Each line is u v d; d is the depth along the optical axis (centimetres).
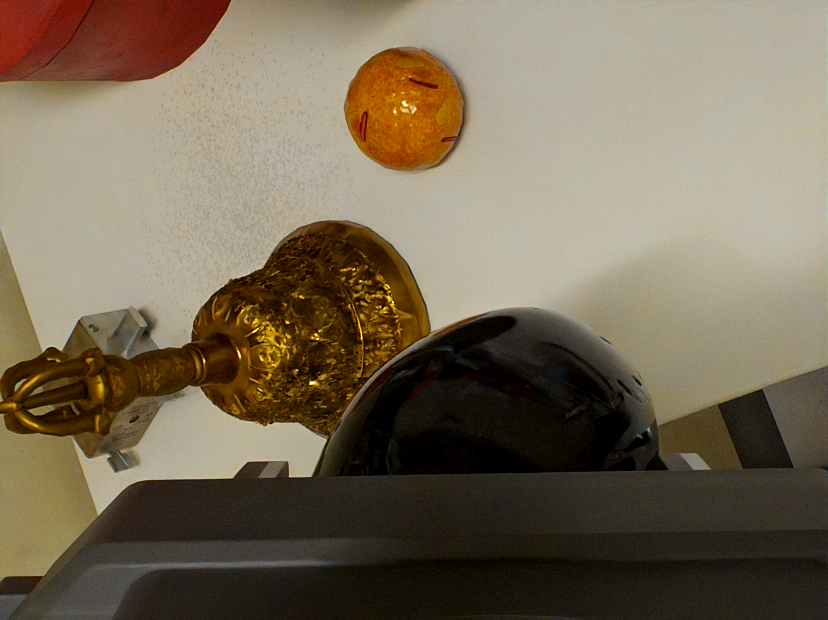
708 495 16.2
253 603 14.1
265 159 55.4
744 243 42.7
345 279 50.4
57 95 63.3
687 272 44.1
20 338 68.1
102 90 61.2
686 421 112.0
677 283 44.4
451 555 15.0
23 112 65.2
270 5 54.0
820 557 14.9
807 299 41.7
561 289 47.3
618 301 45.9
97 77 56.7
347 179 52.8
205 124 57.3
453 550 15.0
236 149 56.4
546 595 14.1
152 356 45.8
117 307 62.9
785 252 41.9
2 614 17.0
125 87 60.2
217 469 60.1
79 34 51.4
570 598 14.0
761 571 14.6
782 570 14.6
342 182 53.0
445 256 50.3
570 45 45.6
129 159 60.8
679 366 44.8
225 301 48.7
